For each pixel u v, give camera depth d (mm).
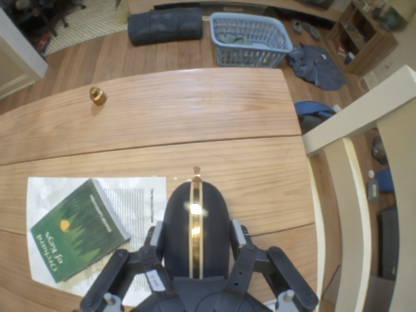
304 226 267
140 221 261
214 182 280
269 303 227
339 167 237
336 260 918
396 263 662
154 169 282
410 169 122
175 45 1254
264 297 238
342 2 975
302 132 706
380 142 1030
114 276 96
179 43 1260
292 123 308
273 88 324
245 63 1151
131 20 1062
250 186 280
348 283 197
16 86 1118
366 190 1020
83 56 1234
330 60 1295
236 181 281
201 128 299
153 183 276
